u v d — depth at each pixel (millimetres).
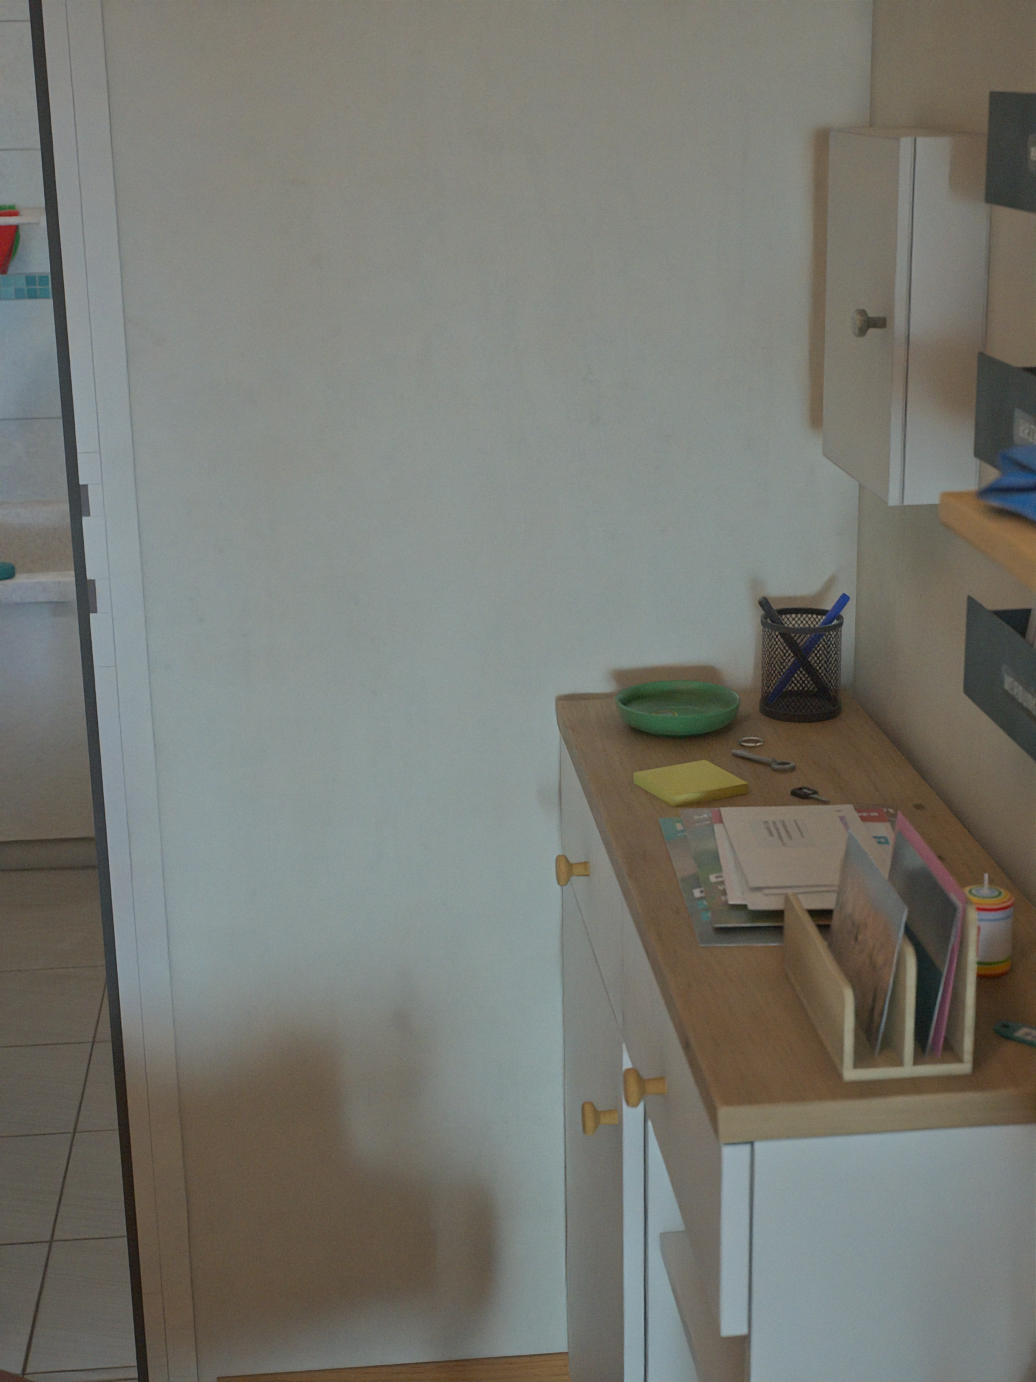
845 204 1901
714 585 2226
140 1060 2312
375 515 2171
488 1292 2438
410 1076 2352
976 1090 1372
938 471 1799
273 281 2096
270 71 2040
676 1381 1923
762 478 2198
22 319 4533
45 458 4621
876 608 2161
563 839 2236
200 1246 2387
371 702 2227
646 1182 1874
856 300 1877
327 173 2071
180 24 2020
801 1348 1413
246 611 2187
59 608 3966
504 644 2222
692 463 2187
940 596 1935
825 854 1717
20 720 4020
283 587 2183
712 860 1739
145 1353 2442
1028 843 1720
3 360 4554
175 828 2245
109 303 2083
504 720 2246
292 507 2161
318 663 2209
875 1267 1401
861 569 2215
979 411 1585
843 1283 1402
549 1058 2362
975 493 1150
